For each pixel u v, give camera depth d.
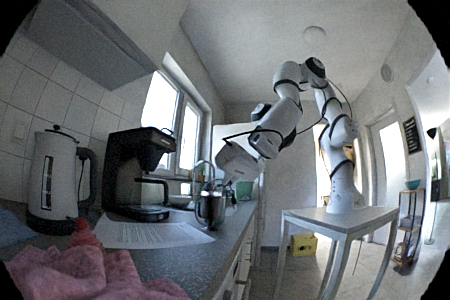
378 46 0.738
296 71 0.516
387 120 1.307
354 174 2.252
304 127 2.340
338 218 0.387
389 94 1.015
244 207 0.990
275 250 2.073
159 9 0.391
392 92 0.939
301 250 1.754
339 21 0.747
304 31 1.050
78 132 0.427
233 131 1.943
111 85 0.527
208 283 0.158
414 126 0.644
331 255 0.630
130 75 0.490
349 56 1.154
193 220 0.554
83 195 0.443
